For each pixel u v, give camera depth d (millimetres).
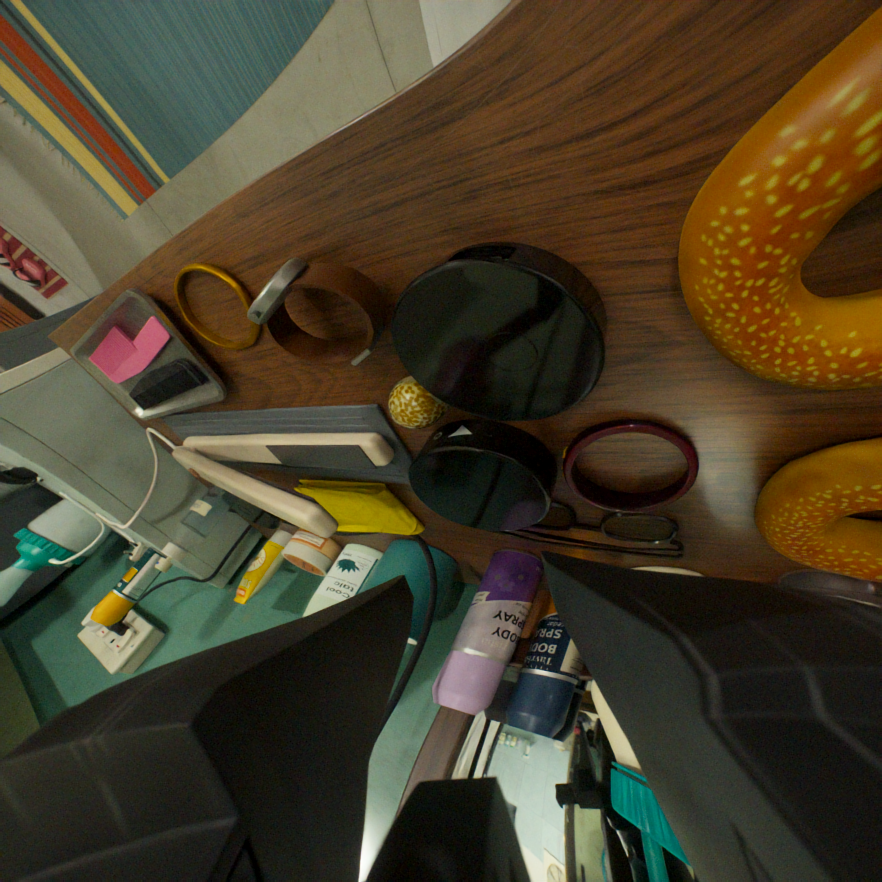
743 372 141
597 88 93
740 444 167
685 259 100
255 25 634
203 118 781
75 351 332
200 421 356
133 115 838
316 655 65
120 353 309
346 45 606
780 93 85
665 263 123
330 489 345
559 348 137
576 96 95
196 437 378
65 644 603
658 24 84
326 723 60
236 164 846
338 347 208
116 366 333
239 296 204
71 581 772
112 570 747
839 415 136
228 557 572
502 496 220
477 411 178
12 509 712
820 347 96
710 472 188
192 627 538
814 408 138
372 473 309
